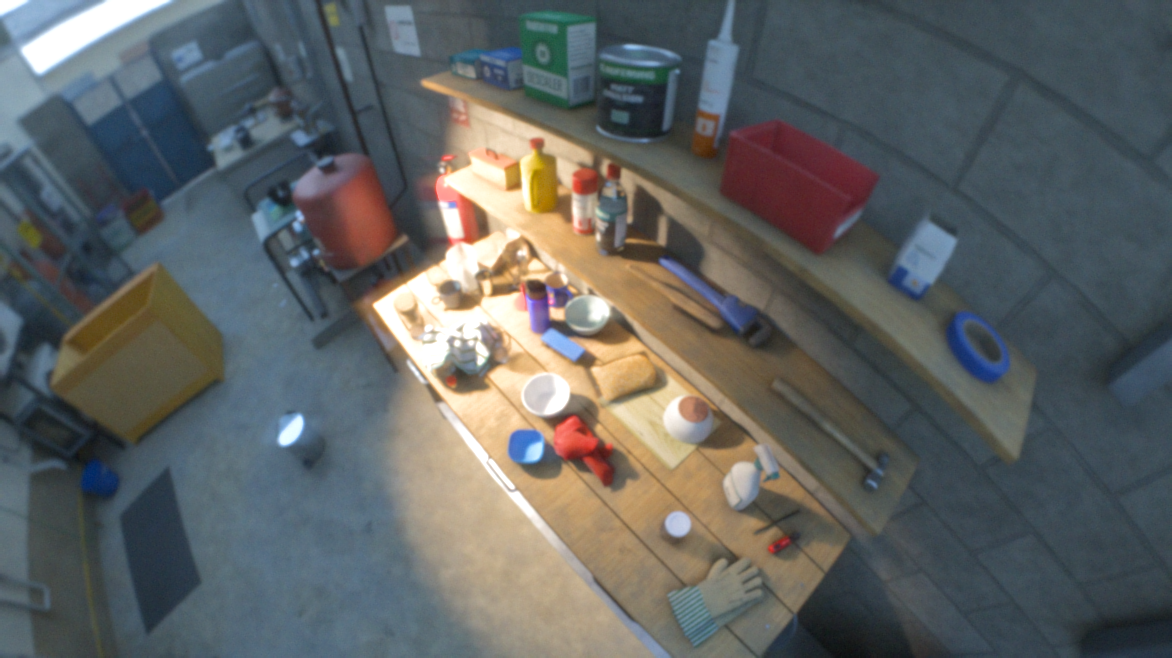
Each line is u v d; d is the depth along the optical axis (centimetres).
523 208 115.3
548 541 183.2
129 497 196.5
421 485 211.3
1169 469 31.2
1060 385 44.6
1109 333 34.1
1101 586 47.7
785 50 49.8
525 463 118.2
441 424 228.3
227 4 282.7
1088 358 38.6
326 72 218.4
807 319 85.6
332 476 212.0
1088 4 15.9
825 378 88.1
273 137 291.8
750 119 64.5
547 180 104.7
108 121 269.9
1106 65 18.4
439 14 100.9
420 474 214.2
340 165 148.1
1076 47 19.9
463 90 86.5
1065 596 56.4
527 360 138.0
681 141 70.3
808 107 54.6
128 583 168.9
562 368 136.6
